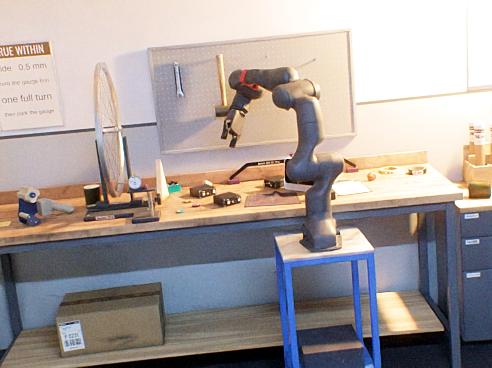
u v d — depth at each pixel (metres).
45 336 4.158
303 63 3.986
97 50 3.956
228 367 4.040
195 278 4.280
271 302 4.328
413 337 4.180
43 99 4.001
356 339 3.501
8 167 4.093
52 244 3.591
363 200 3.565
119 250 4.226
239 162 4.122
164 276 4.271
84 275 4.256
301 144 3.288
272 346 4.222
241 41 3.945
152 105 4.033
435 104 4.076
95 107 3.363
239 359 4.114
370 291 3.293
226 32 3.952
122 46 3.954
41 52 3.942
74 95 4.009
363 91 4.047
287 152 4.116
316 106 3.269
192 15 3.926
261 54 3.968
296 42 3.959
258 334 3.920
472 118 4.101
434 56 4.014
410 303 4.118
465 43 4.003
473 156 4.029
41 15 3.907
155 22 3.929
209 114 4.037
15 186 4.120
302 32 3.963
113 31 3.935
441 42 3.997
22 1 3.888
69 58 3.962
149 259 4.244
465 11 3.963
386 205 3.554
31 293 4.272
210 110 4.032
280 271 3.615
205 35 3.952
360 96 4.054
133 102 4.027
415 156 4.120
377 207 3.556
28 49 3.937
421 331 3.825
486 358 3.902
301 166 3.268
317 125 3.267
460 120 4.101
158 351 3.846
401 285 4.325
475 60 4.015
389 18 3.959
